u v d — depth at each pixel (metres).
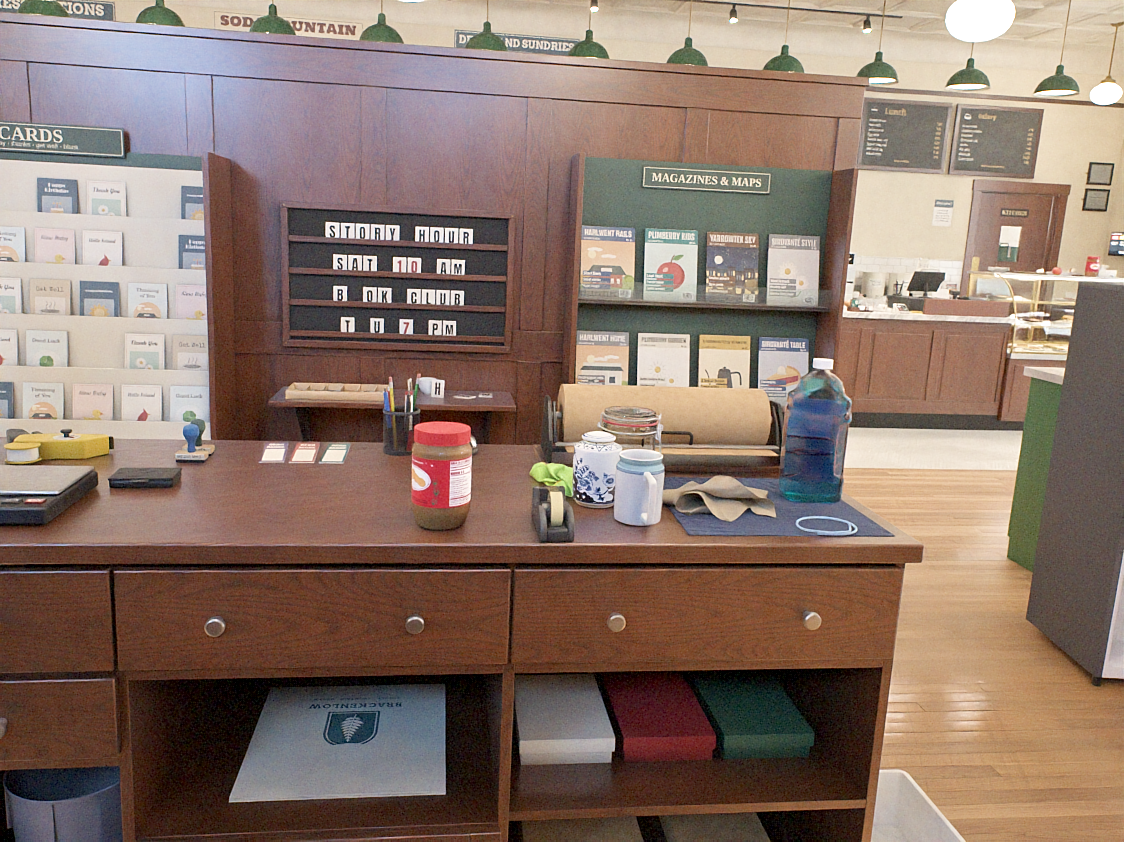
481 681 2.092
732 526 1.619
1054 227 10.180
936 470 5.997
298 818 1.586
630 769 1.742
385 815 1.604
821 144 3.532
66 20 3.101
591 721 1.803
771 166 3.524
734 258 3.524
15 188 3.169
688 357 3.583
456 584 1.480
